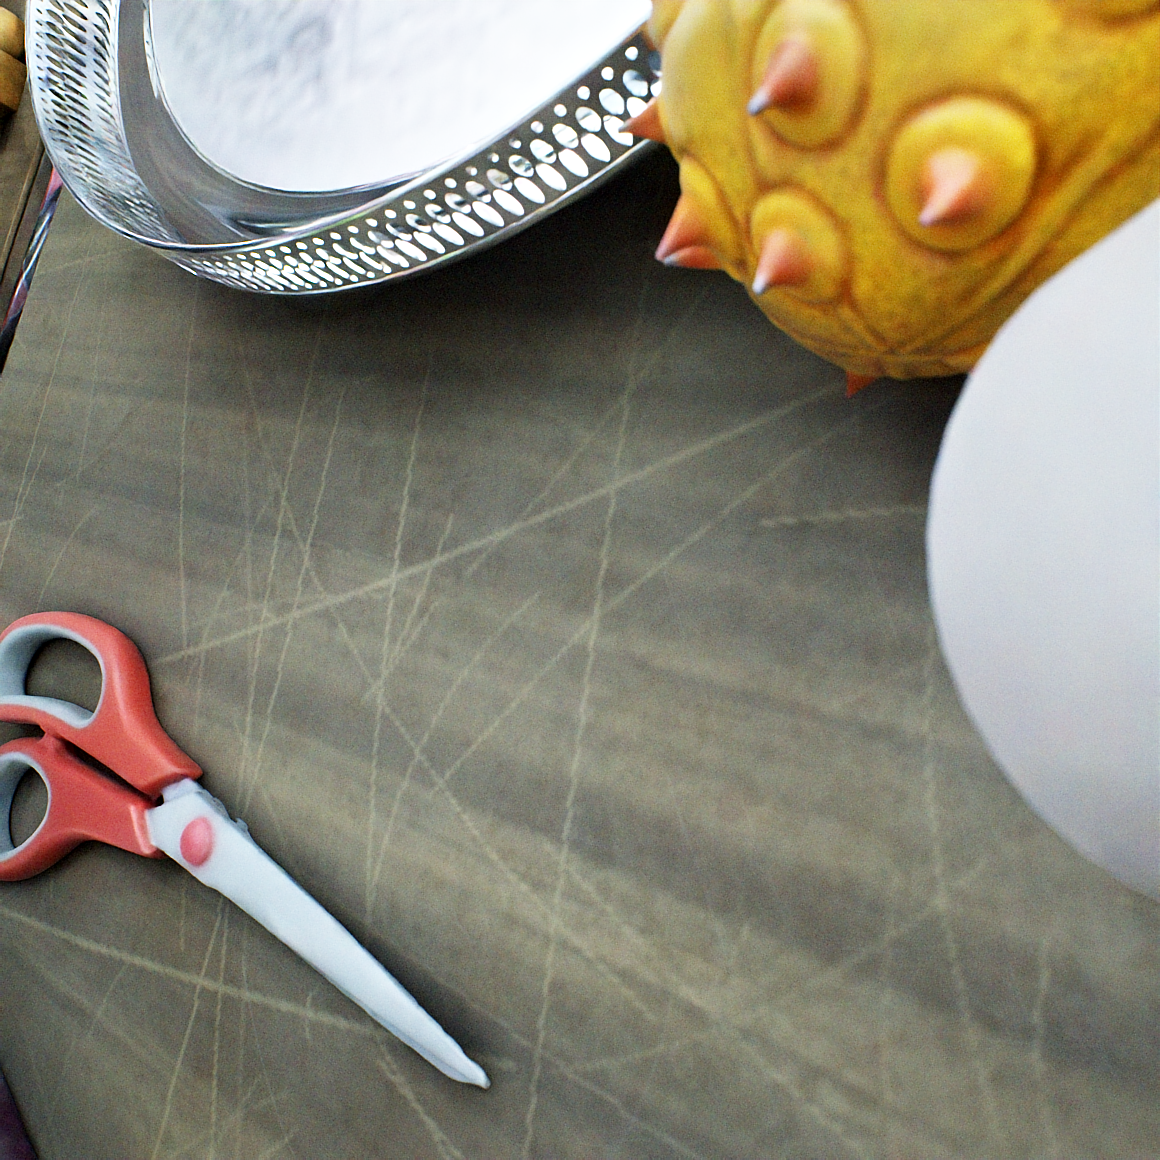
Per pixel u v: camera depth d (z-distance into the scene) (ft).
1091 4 0.287
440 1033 0.623
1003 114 0.306
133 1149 0.787
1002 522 0.220
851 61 0.322
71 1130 0.833
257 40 0.849
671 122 0.411
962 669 0.251
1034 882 0.480
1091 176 0.320
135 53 0.963
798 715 0.562
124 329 1.064
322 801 0.754
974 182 0.311
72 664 0.982
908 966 0.503
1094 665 0.192
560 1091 0.594
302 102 0.792
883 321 0.379
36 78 0.916
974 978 0.485
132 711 0.863
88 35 1.005
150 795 0.839
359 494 0.804
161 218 0.852
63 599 1.016
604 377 0.691
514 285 0.757
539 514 0.697
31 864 0.896
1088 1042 0.454
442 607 0.728
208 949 0.788
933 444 0.553
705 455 0.632
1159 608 0.167
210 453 0.929
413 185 0.577
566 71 0.634
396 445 0.792
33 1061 0.881
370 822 0.723
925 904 0.505
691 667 0.606
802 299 0.399
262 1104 0.722
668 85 0.401
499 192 0.628
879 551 0.557
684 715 0.602
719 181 0.395
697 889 0.574
